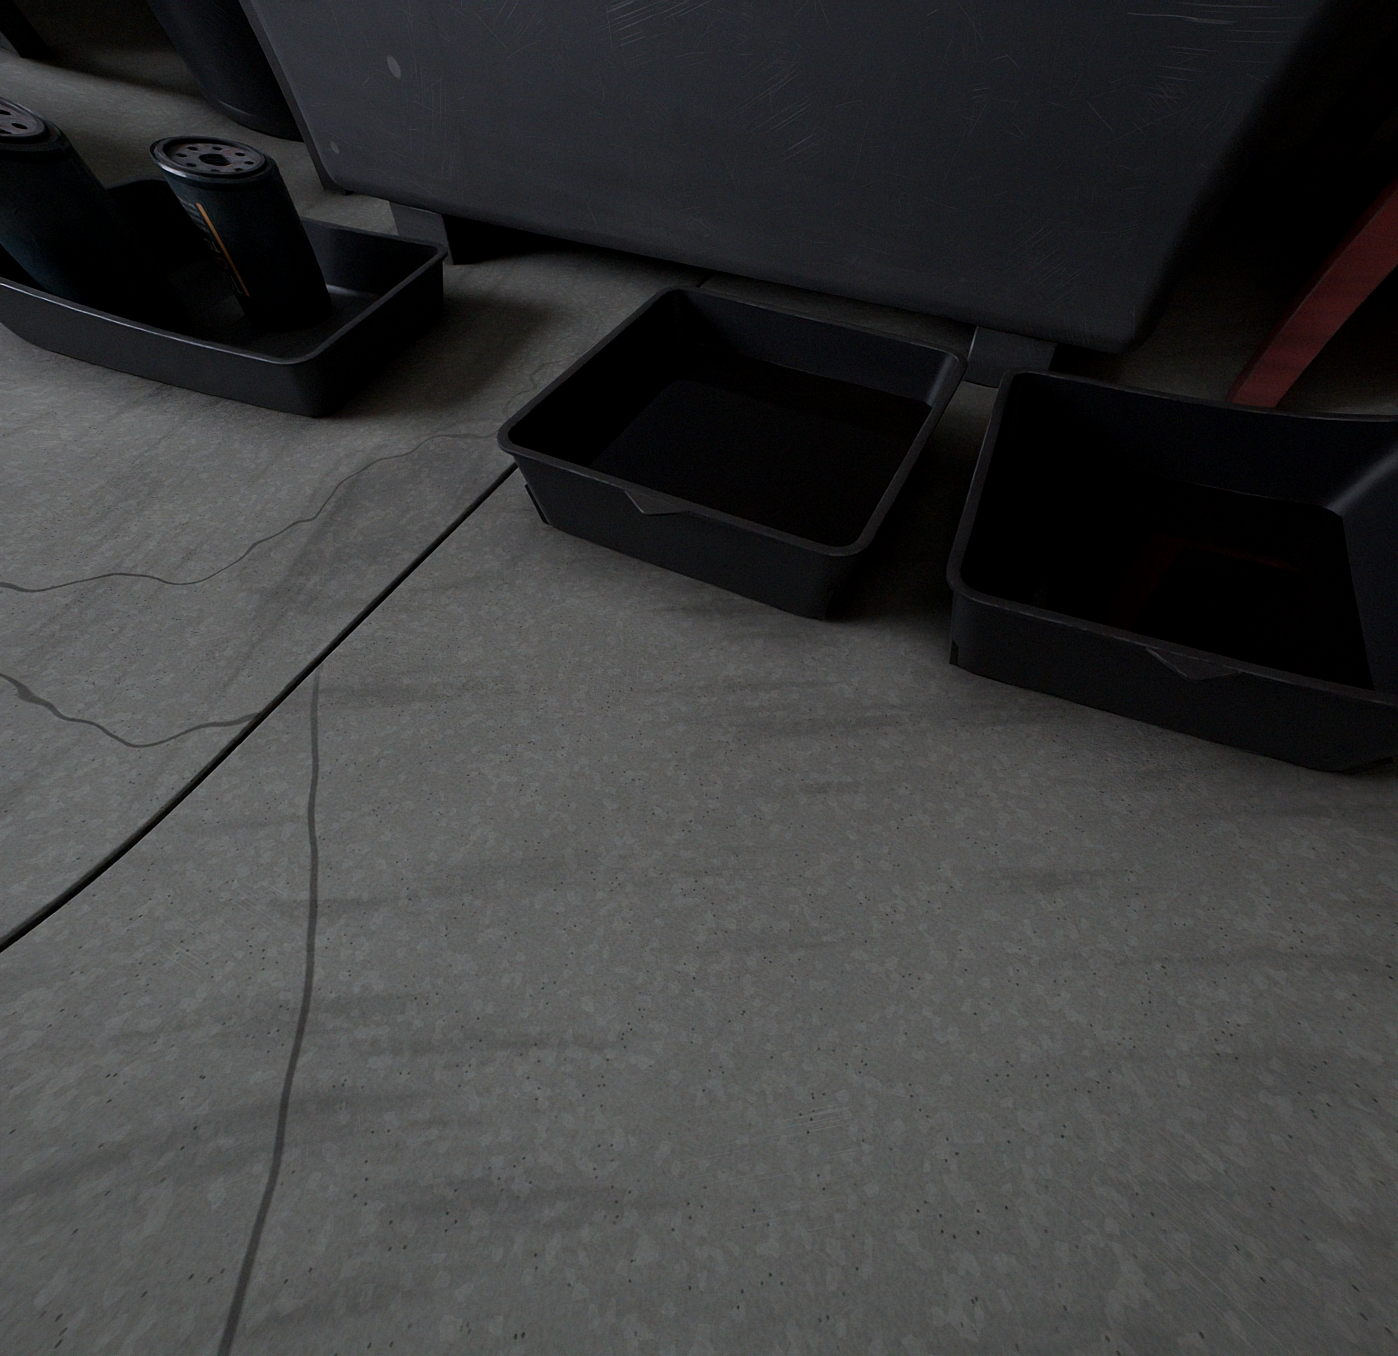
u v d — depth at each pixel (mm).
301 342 847
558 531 659
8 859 471
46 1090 398
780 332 730
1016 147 639
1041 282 697
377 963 429
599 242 854
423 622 591
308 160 1175
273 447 732
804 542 517
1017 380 657
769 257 784
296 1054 400
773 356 746
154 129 1172
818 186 717
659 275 962
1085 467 676
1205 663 454
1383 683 518
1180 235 639
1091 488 657
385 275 891
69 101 1174
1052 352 754
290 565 630
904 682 557
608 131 762
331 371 738
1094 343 718
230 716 535
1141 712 524
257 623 590
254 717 535
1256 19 570
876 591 616
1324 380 806
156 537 650
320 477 703
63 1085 398
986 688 554
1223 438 635
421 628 588
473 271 967
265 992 419
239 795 496
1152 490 656
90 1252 363
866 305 916
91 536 649
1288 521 631
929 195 685
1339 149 982
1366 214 679
